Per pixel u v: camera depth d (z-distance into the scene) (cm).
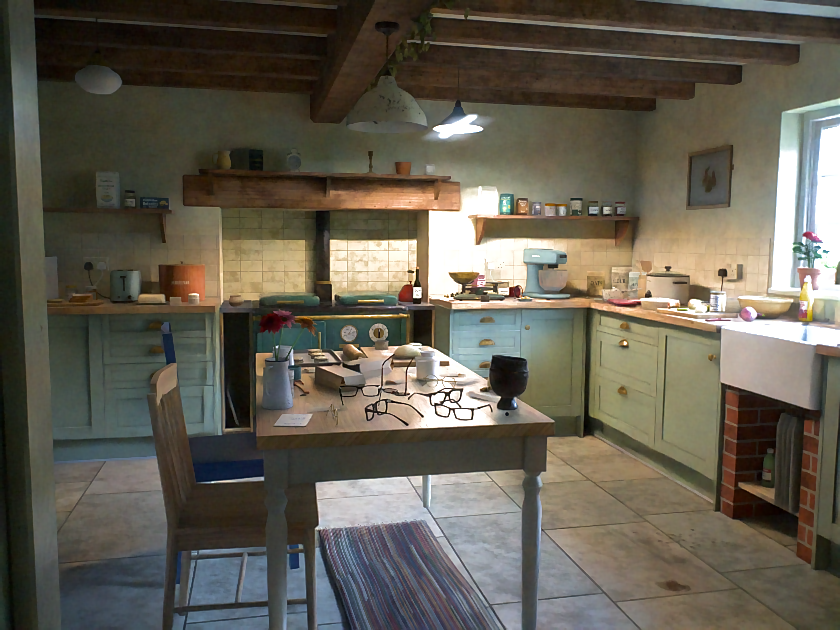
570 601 269.6
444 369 303.8
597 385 482.6
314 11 326.2
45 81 455.1
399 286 557.1
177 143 475.4
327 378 264.0
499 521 346.2
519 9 302.3
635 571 294.5
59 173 462.0
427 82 433.9
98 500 369.7
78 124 461.6
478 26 342.8
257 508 233.1
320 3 290.6
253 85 457.6
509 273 532.3
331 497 376.8
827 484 288.8
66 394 422.0
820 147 391.3
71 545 315.3
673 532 334.6
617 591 277.5
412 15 257.0
